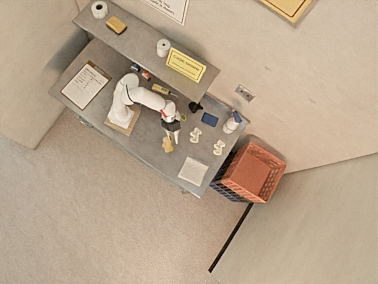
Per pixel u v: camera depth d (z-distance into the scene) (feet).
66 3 5.881
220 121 6.745
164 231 8.883
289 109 5.153
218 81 5.840
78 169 8.884
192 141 6.524
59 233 8.392
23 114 7.023
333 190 5.194
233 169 6.979
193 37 4.955
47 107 8.033
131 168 9.137
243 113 6.441
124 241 8.645
